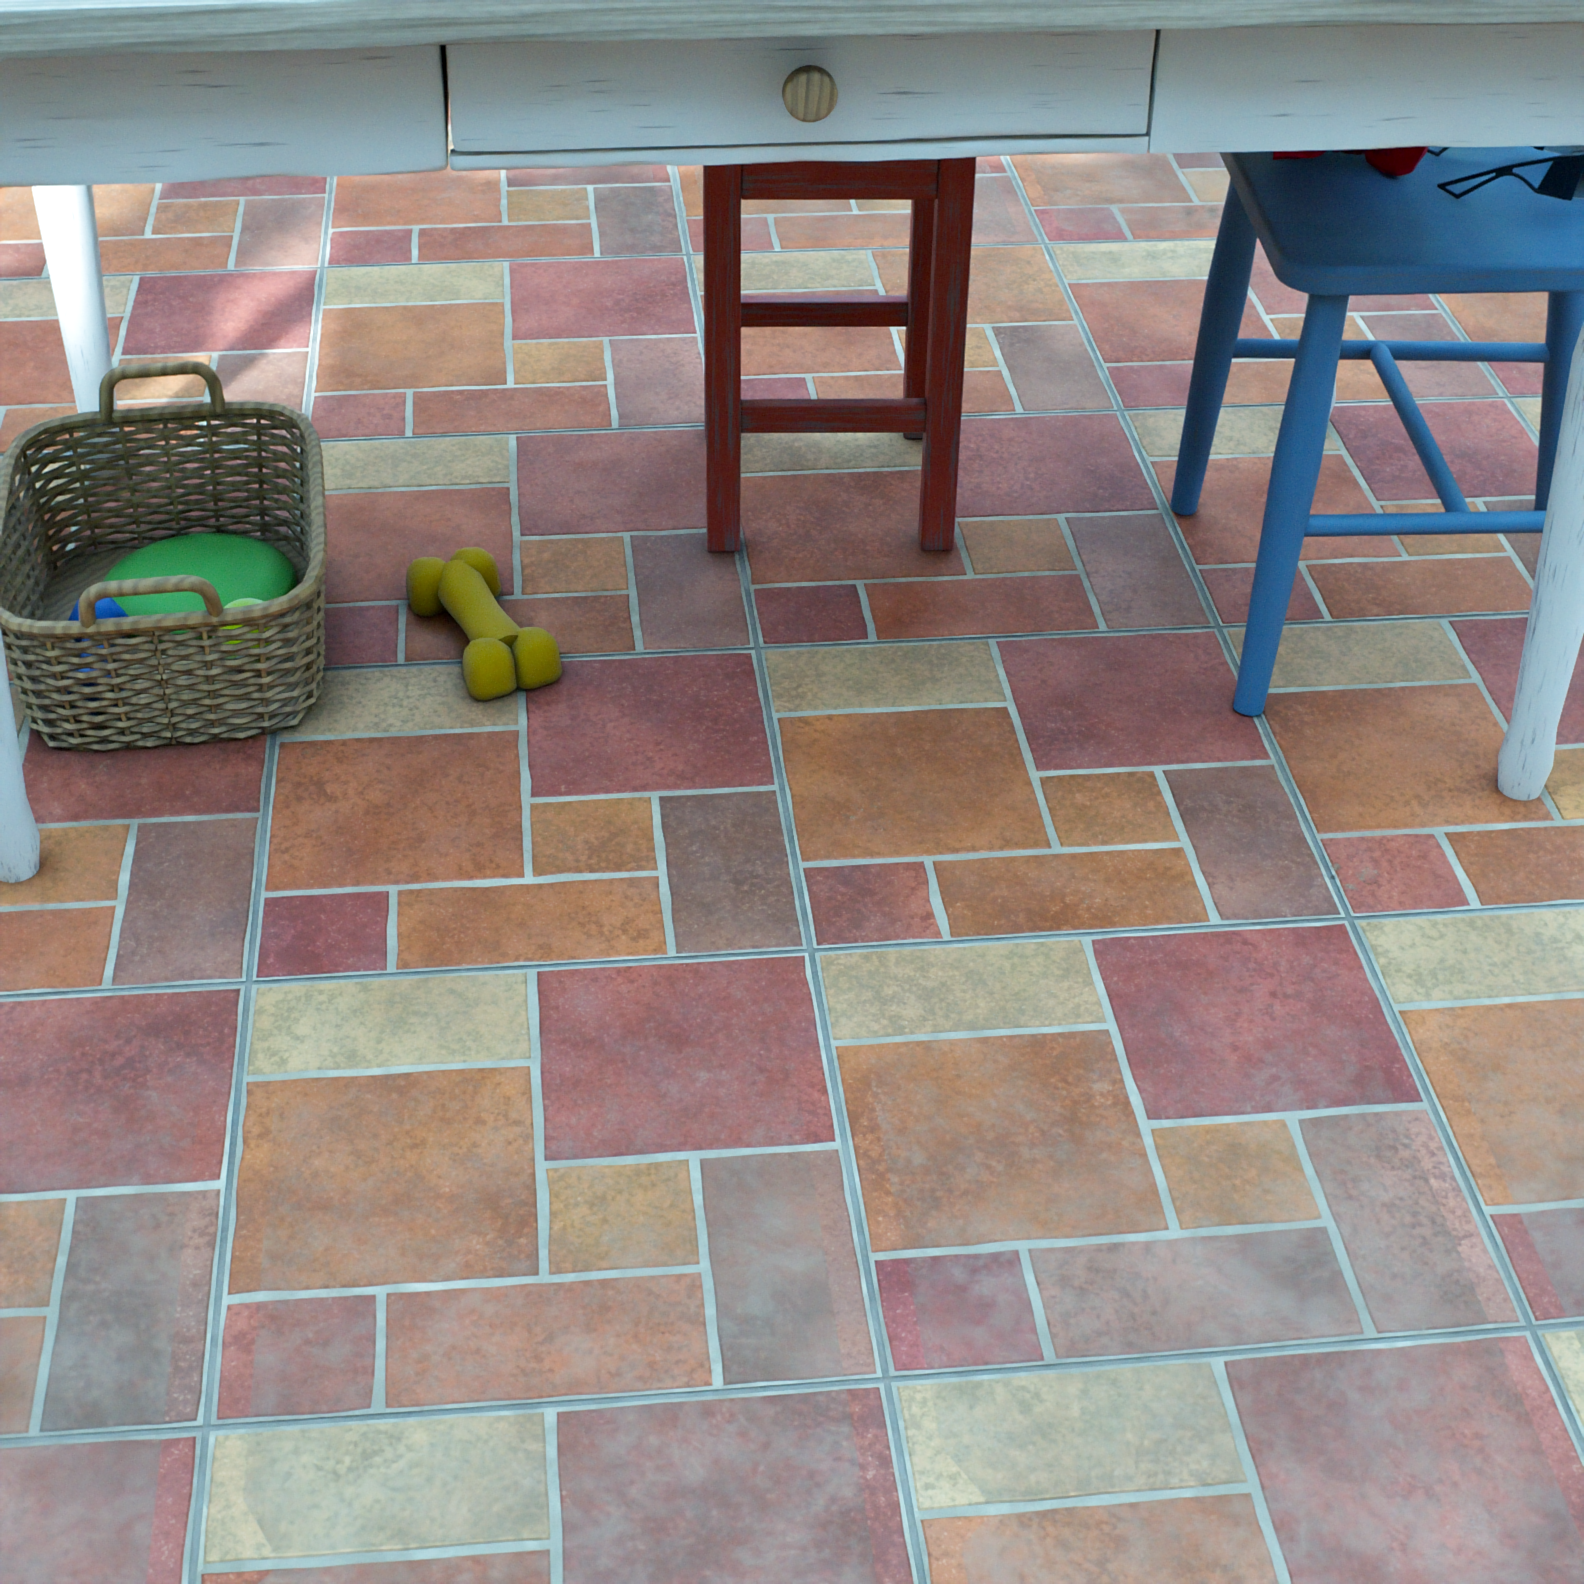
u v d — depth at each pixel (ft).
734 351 7.921
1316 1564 5.143
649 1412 5.442
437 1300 5.691
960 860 7.032
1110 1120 6.199
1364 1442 5.400
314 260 10.160
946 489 8.245
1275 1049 6.417
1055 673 7.799
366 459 8.830
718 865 6.997
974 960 6.684
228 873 6.934
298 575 8.161
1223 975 6.649
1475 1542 5.190
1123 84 5.858
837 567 8.288
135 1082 6.252
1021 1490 5.287
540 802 7.226
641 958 6.681
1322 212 7.036
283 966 6.620
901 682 7.746
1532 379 9.478
